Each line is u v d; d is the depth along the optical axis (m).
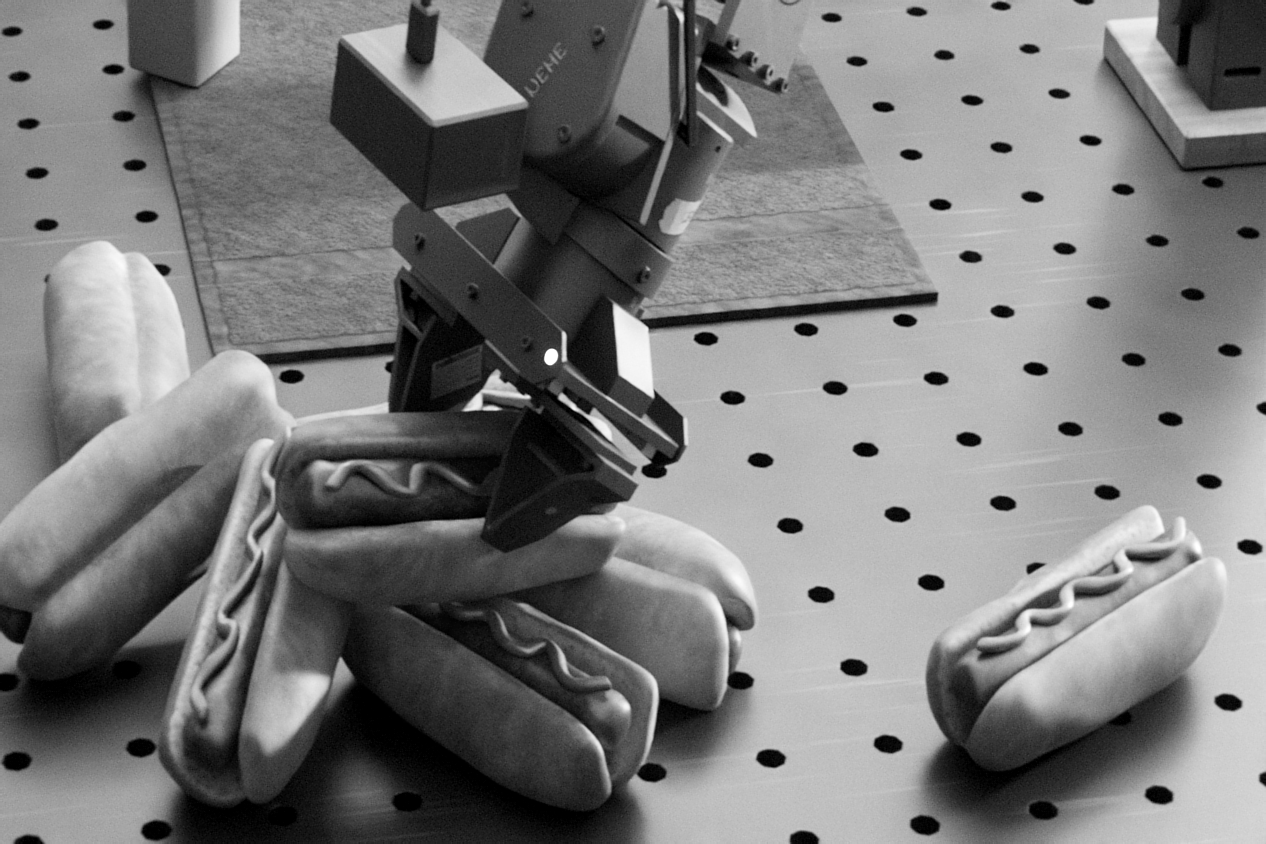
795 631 1.581
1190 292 1.842
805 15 1.486
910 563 1.628
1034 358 1.777
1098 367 1.773
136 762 1.484
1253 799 1.499
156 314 1.674
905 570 1.623
